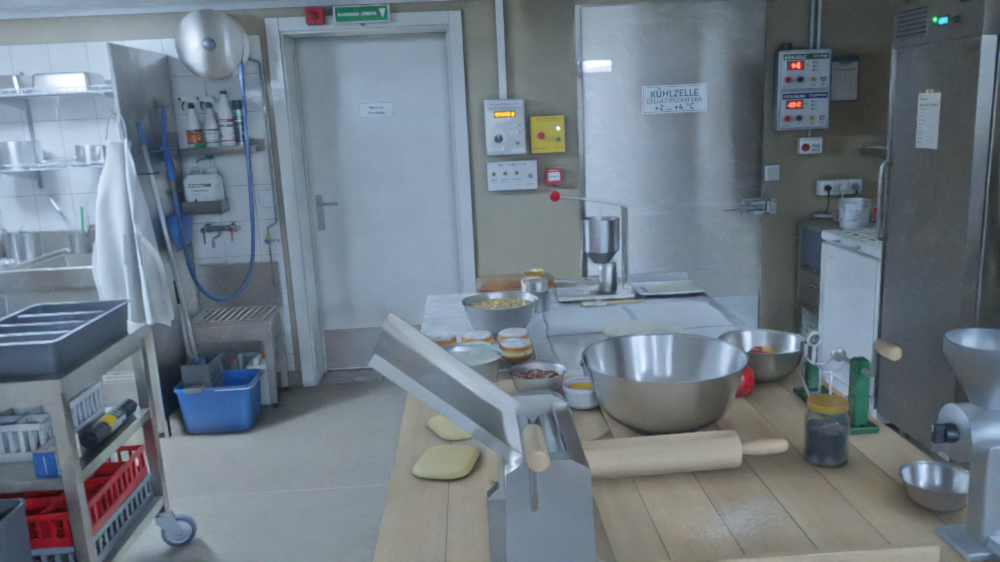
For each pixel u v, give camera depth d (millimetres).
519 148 4385
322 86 4597
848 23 4420
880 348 1384
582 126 4432
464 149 4444
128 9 4212
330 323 4896
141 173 3841
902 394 3372
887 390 3495
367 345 4936
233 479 3501
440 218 4793
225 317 4555
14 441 2402
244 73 4309
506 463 1097
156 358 3897
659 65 4327
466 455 1461
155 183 3847
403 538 1204
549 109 4437
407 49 4578
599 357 1647
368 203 4753
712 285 4605
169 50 4265
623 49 4300
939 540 1130
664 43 4304
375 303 4884
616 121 4379
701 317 2370
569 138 4476
